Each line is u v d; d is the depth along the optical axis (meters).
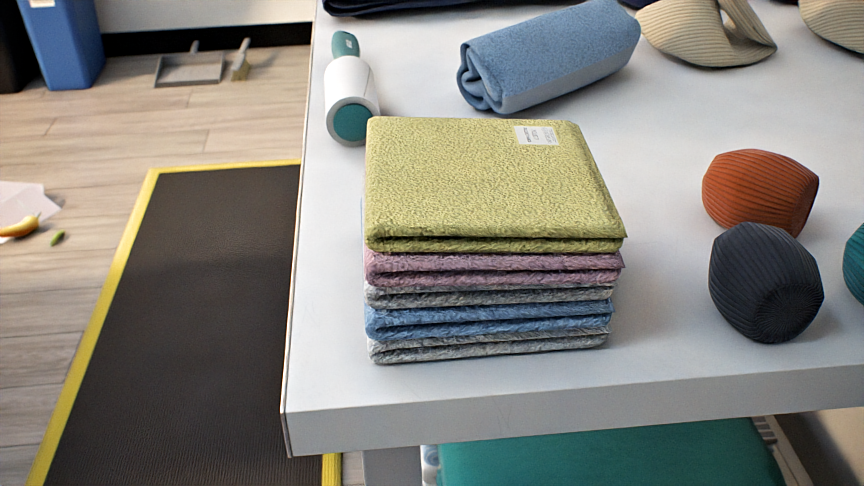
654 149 0.774
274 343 1.956
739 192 0.629
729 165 0.639
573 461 1.048
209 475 1.635
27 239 2.372
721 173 0.640
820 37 0.993
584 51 0.849
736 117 0.823
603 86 0.894
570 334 0.541
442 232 0.497
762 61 0.938
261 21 3.507
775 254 0.532
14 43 3.195
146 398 1.817
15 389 1.864
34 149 2.837
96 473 1.648
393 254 0.505
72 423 1.762
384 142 0.584
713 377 0.525
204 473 1.640
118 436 1.727
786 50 0.962
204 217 2.427
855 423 1.295
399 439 0.530
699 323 0.567
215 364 1.901
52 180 2.654
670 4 0.932
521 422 0.531
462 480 1.029
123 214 2.470
